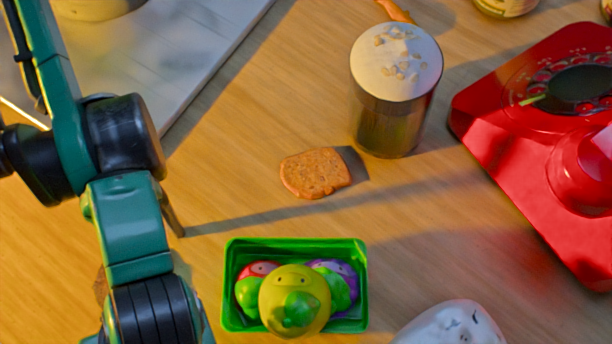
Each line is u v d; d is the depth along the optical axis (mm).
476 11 693
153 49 666
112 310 316
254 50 679
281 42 682
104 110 355
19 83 653
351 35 684
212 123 646
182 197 616
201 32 673
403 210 607
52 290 584
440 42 679
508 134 557
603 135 458
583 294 574
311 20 692
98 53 665
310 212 608
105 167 346
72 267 591
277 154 632
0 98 648
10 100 645
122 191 342
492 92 607
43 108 356
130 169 351
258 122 646
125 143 350
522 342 559
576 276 571
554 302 572
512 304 572
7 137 324
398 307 572
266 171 625
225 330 516
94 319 573
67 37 673
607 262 526
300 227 603
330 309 494
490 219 602
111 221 334
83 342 403
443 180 618
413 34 528
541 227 580
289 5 700
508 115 572
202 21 678
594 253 535
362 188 617
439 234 598
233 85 663
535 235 596
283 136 639
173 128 645
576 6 693
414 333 539
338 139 637
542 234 584
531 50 639
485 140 590
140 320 314
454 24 687
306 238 546
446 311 546
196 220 607
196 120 648
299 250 557
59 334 568
